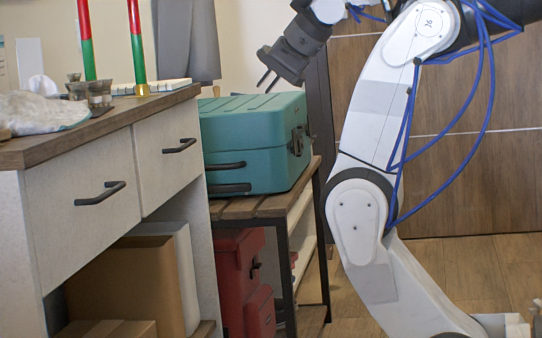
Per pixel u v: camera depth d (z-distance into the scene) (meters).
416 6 1.504
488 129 3.525
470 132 3.539
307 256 3.387
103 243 1.381
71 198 1.270
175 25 2.777
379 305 1.658
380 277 1.619
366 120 1.599
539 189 3.533
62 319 1.922
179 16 2.774
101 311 1.843
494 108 3.505
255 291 2.374
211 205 2.150
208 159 2.193
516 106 3.489
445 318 1.634
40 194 1.169
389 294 1.640
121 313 1.835
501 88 3.486
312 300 3.023
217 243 2.208
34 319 1.139
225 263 2.224
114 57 2.440
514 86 3.476
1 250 1.129
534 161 3.516
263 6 3.598
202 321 2.059
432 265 3.278
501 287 2.945
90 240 1.329
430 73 3.524
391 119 1.588
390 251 1.634
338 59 3.576
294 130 2.249
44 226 1.174
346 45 3.561
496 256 3.303
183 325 1.899
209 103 2.492
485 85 3.495
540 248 3.342
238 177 2.188
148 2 2.771
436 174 3.594
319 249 2.744
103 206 1.391
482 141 3.538
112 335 1.687
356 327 2.723
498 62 3.470
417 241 3.629
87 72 1.701
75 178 1.289
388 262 1.599
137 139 1.574
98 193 1.374
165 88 1.804
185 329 1.951
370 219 1.580
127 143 1.521
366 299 1.655
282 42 1.962
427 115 3.557
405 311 1.649
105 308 1.839
